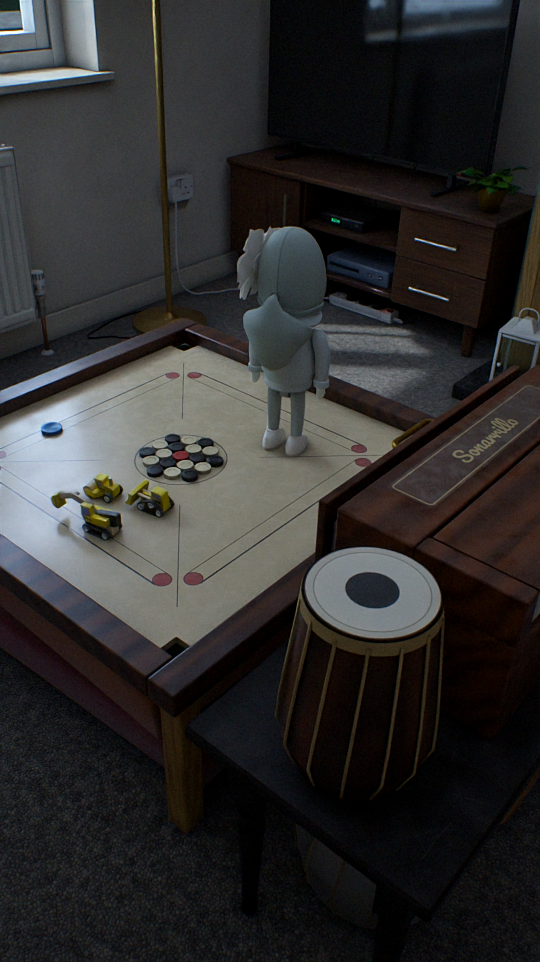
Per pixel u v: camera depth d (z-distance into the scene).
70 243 2.879
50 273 2.863
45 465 1.497
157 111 2.687
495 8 2.538
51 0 2.658
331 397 1.724
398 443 1.233
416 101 2.835
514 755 1.002
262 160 3.205
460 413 1.271
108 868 1.328
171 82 2.942
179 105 3.010
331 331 3.097
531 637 0.963
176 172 3.124
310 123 3.154
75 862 1.335
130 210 3.026
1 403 1.626
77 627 1.124
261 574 1.265
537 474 1.103
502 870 1.343
